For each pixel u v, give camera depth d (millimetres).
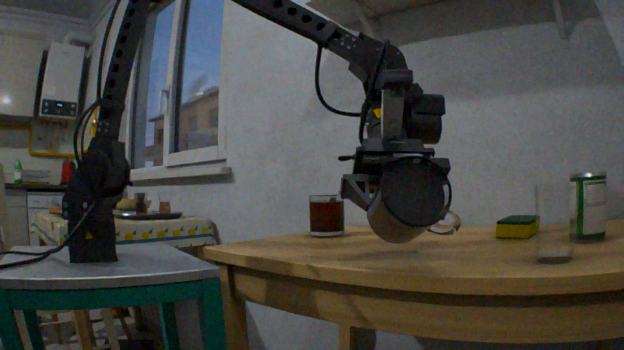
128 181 553
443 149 874
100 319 1502
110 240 501
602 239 398
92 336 1371
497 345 739
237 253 592
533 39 719
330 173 1083
